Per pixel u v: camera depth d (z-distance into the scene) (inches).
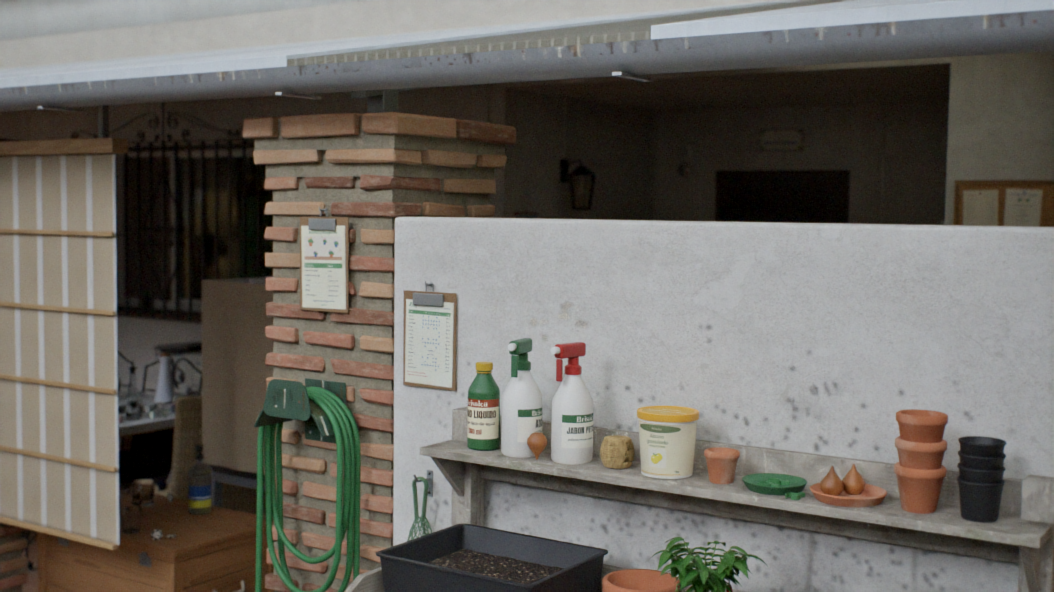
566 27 159.84
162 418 228.12
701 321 100.46
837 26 83.69
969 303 88.71
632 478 96.03
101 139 151.11
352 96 125.96
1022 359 86.91
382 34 283.90
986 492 83.03
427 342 115.74
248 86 115.52
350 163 120.56
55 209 158.63
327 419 118.52
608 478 97.17
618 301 104.64
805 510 88.28
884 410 92.52
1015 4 81.52
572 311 107.21
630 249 103.74
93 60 340.91
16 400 165.39
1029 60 207.25
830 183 300.20
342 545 123.62
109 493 155.56
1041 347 86.17
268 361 127.93
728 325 99.17
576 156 292.48
